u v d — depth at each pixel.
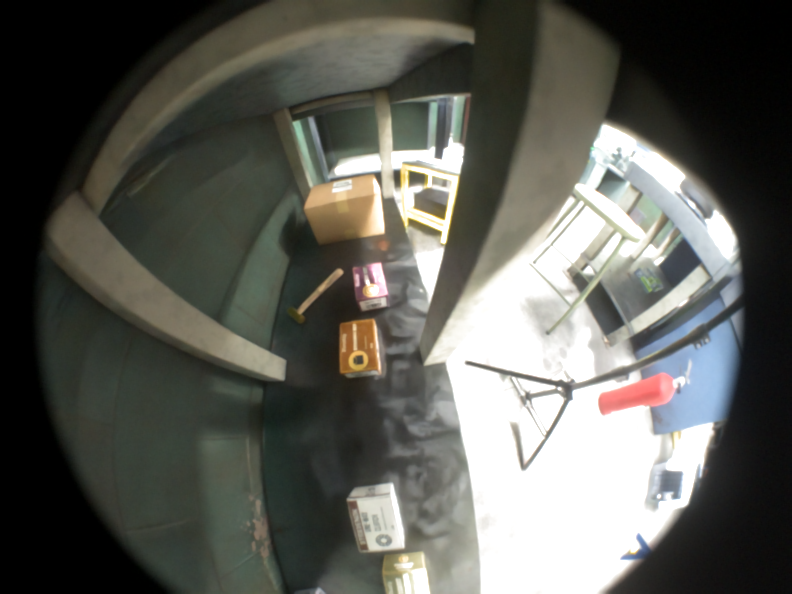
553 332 0.742
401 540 0.235
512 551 0.264
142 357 0.164
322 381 0.527
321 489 0.361
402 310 0.641
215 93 0.094
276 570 0.177
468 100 1.135
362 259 0.794
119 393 0.094
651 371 0.413
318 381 0.528
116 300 0.089
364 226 0.827
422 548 0.255
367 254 0.809
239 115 0.310
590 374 0.598
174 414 0.205
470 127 0.097
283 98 0.341
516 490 0.423
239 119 0.364
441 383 0.502
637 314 0.516
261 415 0.496
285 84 0.210
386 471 0.388
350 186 0.770
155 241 0.198
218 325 0.307
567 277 0.917
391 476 0.380
